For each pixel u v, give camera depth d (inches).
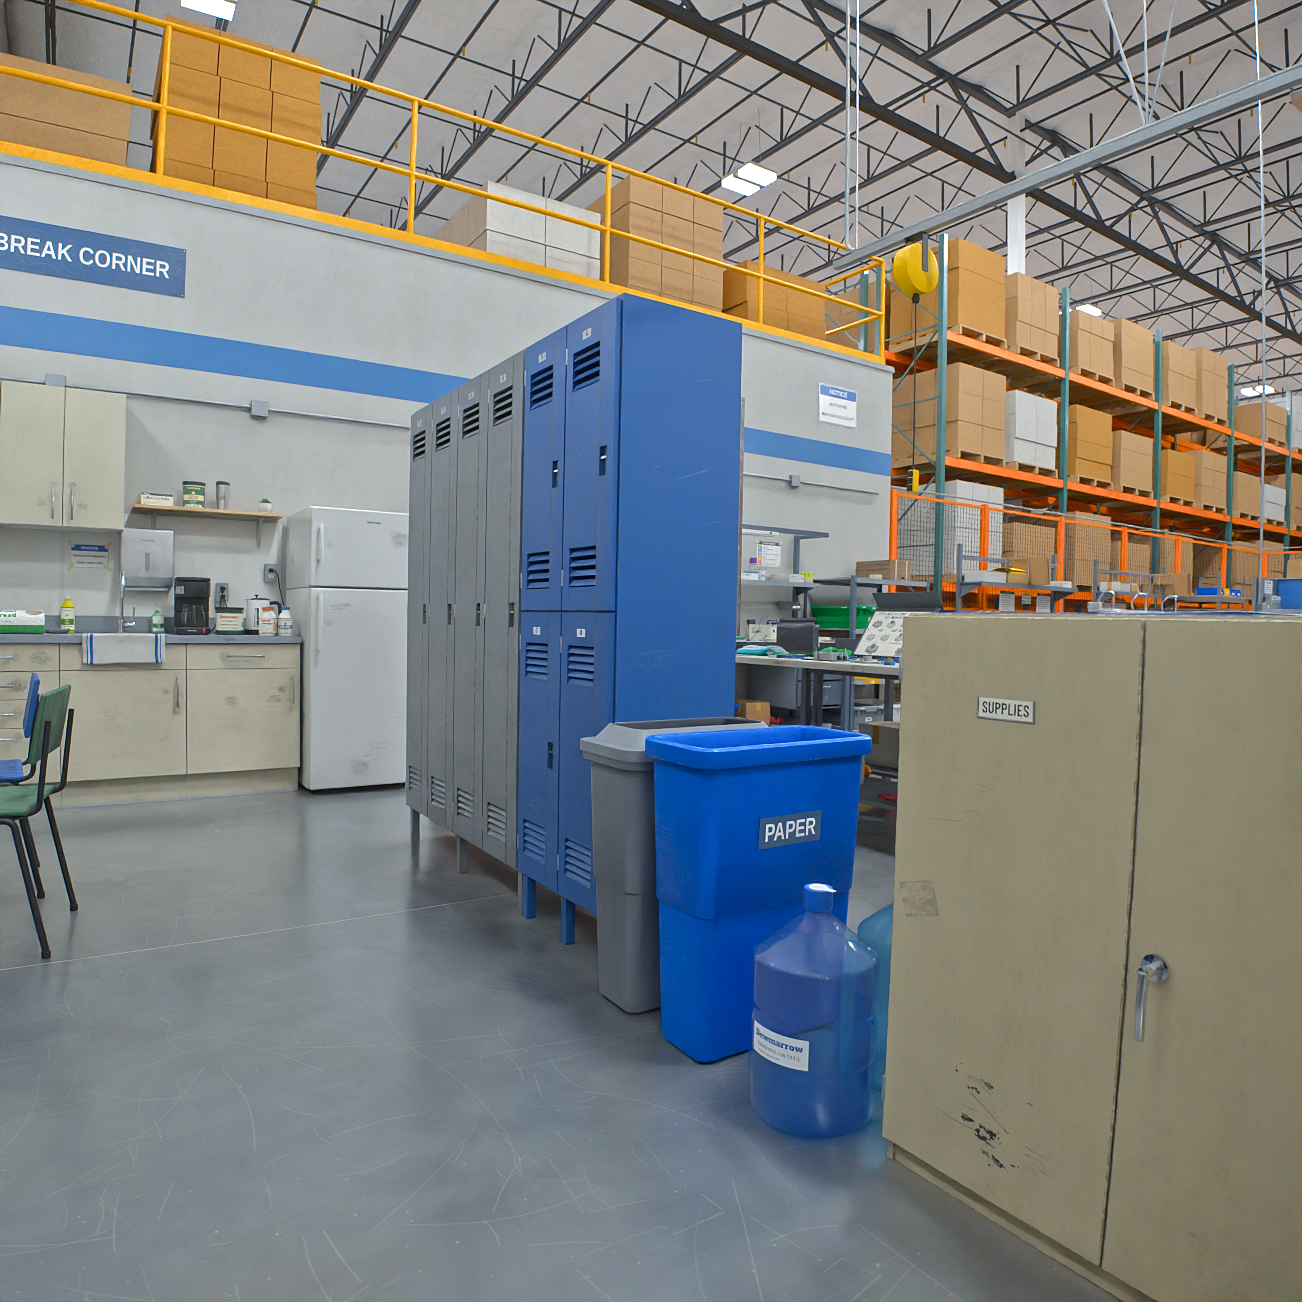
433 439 147.03
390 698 204.77
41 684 170.81
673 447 102.46
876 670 156.22
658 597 102.11
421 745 152.08
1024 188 144.76
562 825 108.58
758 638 284.28
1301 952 42.33
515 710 119.84
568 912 110.06
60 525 182.04
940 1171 60.91
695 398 103.93
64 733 173.39
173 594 204.82
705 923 79.19
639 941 89.79
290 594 212.45
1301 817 42.49
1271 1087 43.26
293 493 219.31
